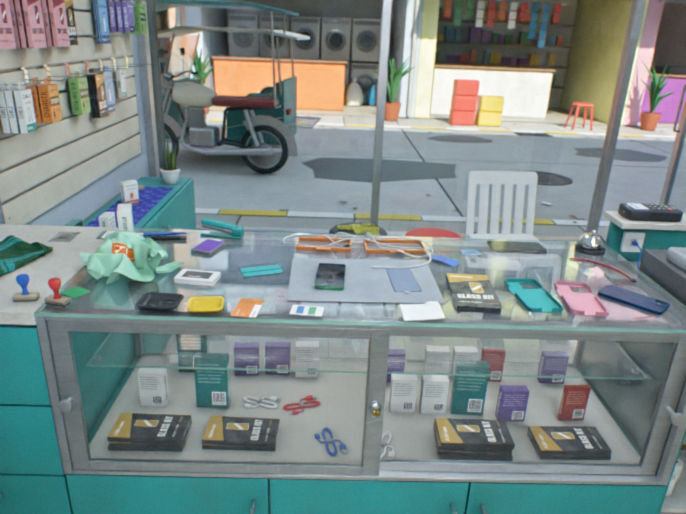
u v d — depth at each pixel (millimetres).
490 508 1402
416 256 1557
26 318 1189
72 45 2200
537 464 1383
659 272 1459
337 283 1352
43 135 2071
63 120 2223
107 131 2666
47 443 1312
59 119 2006
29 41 1835
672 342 1257
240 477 1354
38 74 2022
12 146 1871
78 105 2253
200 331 1211
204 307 1229
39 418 1285
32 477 1348
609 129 3322
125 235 1438
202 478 1355
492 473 1385
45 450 1319
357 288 1349
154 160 3325
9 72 1840
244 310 1228
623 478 1384
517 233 3381
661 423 1339
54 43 2010
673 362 1276
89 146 2471
